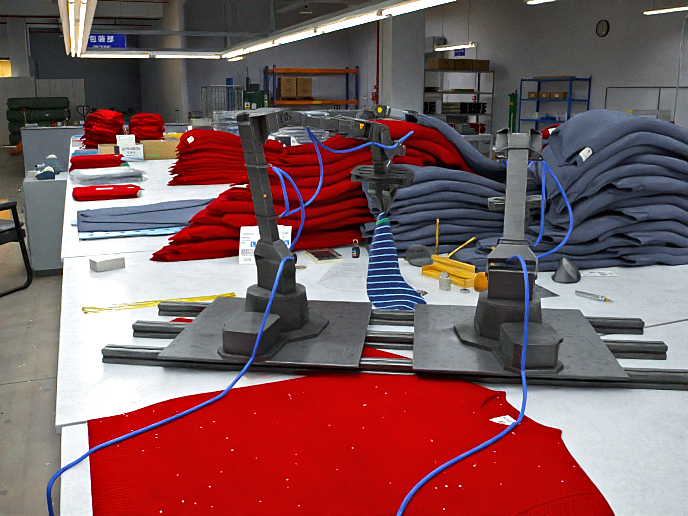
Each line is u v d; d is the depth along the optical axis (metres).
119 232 2.459
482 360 1.203
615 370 1.154
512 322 1.257
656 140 1.997
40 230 5.149
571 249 1.975
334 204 2.184
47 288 4.923
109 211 2.803
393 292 1.598
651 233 1.991
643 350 1.290
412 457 0.928
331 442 0.969
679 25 9.919
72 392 1.148
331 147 2.151
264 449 0.949
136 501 0.821
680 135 2.041
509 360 1.170
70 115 19.329
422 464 0.910
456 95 16.077
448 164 2.238
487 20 14.582
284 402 1.097
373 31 20.081
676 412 1.072
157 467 0.899
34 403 3.058
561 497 0.829
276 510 0.806
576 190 1.990
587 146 1.955
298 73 21.578
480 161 2.263
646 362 1.279
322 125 1.347
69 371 1.236
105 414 1.069
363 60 20.961
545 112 12.814
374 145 1.507
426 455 0.933
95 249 2.237
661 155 2.035
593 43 11.661
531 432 0.994
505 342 1.196
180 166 3.837
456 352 1.241
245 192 2.117
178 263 2.049
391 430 1.004
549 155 2.096
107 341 1.392
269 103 21.262
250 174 1.281
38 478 2.445
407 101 13.405
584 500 0.822
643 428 1.021
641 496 0.843
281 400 1.104
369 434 0.993
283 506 0.815
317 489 0.851
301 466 0.905
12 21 19.321
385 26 13.179
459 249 2.014
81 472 0.900
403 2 3.750
